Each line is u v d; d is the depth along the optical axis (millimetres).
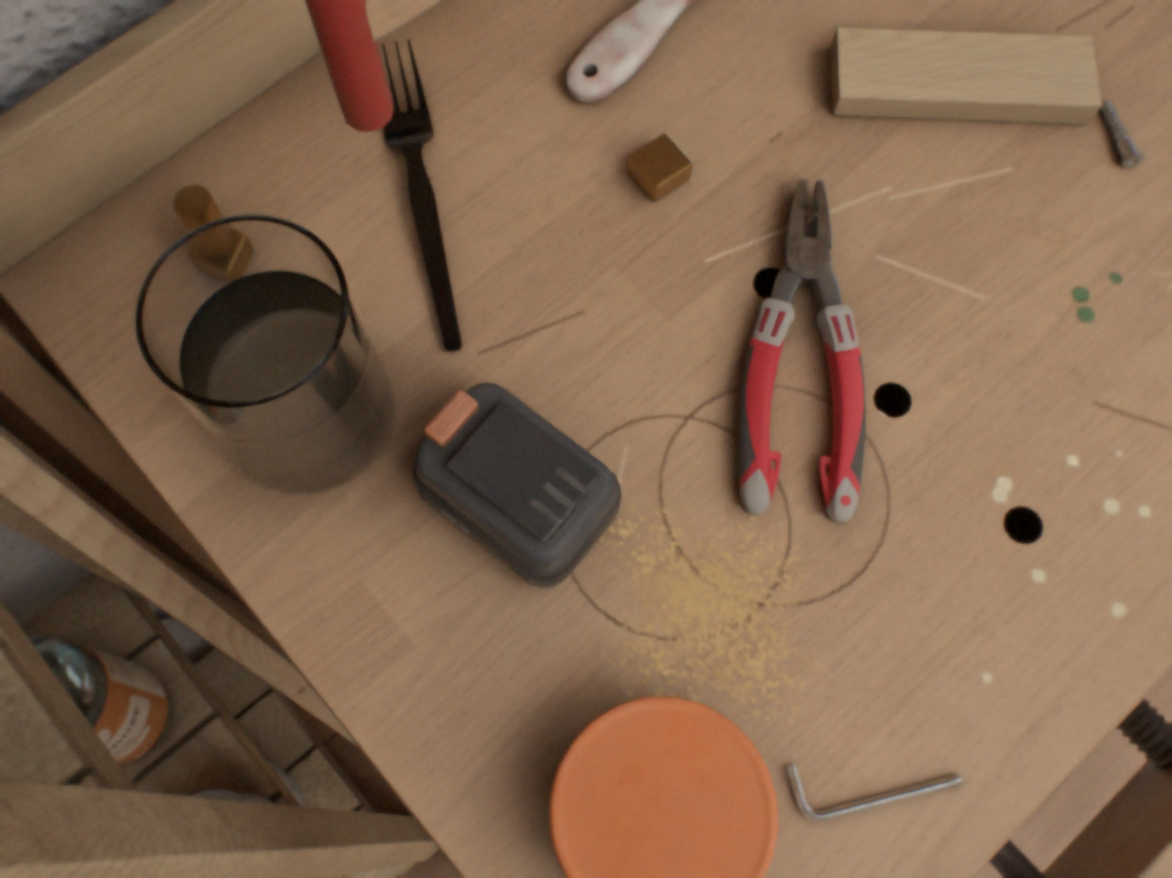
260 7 575
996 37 612
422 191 593
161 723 865
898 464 553
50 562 917
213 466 554
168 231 597
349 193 604
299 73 629
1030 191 603
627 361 572
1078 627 527
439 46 634
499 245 593
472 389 520
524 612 531
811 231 584
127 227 598
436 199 602
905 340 575
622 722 457
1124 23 638
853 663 522
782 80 626
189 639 1257
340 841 743
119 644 915
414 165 598
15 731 543
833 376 556
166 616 1145
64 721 560
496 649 525
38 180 558
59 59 556
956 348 573
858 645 525
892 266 589
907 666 522
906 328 577
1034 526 554
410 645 526
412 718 515
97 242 595
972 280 586
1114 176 606
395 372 570
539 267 589
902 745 510
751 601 531
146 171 606
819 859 495
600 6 643
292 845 615
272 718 1247
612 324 578
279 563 539
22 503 598
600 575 536
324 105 622
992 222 597
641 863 439
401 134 612
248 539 542
